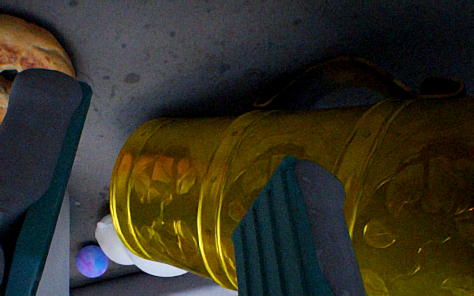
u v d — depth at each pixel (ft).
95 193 1.671
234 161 1.018
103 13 1.097
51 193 0.249
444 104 0.841
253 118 1.068
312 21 1.108
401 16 1.095
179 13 1.095
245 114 1.102
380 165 0.822
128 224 1.251
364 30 1.126
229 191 1.012
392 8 1.079
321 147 0.906
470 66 1.208
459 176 0.741
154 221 1.178
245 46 1.166
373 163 0.831
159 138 1.197
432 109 0.840
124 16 1.102
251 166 0.987
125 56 1.194
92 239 1.929
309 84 1.225
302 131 0.955
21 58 1.095
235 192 1.002
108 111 1.349
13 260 0.225
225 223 1.027
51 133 0.270
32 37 1.074
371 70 1.118
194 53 1.184
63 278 1.474
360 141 0.860
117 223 1.278
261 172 0.968
